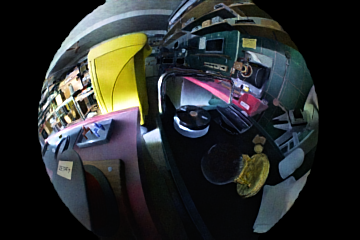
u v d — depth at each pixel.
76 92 0.792
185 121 0.179
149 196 0.075
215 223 0.055
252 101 0.378
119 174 0.063
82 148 0.080
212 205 0.089
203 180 0.132
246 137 0.219
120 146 0.107
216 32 0.728
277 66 0.243
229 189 0.109
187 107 0.224
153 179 0.194
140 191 0.064
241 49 0.570
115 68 0.516
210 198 0.101
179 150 0.185
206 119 0.188
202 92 1.349
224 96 0.476
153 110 1.696
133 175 0.078
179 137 0.215
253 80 0.455
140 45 0.455
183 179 0.134
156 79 4.138
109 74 0.527
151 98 2.151
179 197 0.462
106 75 0.518
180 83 1.186
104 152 0.092
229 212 0.067
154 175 0.237
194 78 0.791
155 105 1.859
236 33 0.459
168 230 0.058
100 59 0.376
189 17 0.765
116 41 0.326
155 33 2.410
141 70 0.993
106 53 0.368
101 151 0.091
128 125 0.144
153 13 0.745
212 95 1.468
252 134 0.230
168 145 0.177
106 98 0.671
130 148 0.107
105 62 0.426
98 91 0.567
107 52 0.361
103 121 0.129
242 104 0.362
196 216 0.068
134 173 0.080
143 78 1.193
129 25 1.184
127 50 0.446
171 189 0.651
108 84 0.587
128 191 0.061
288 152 0.108
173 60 2.874
